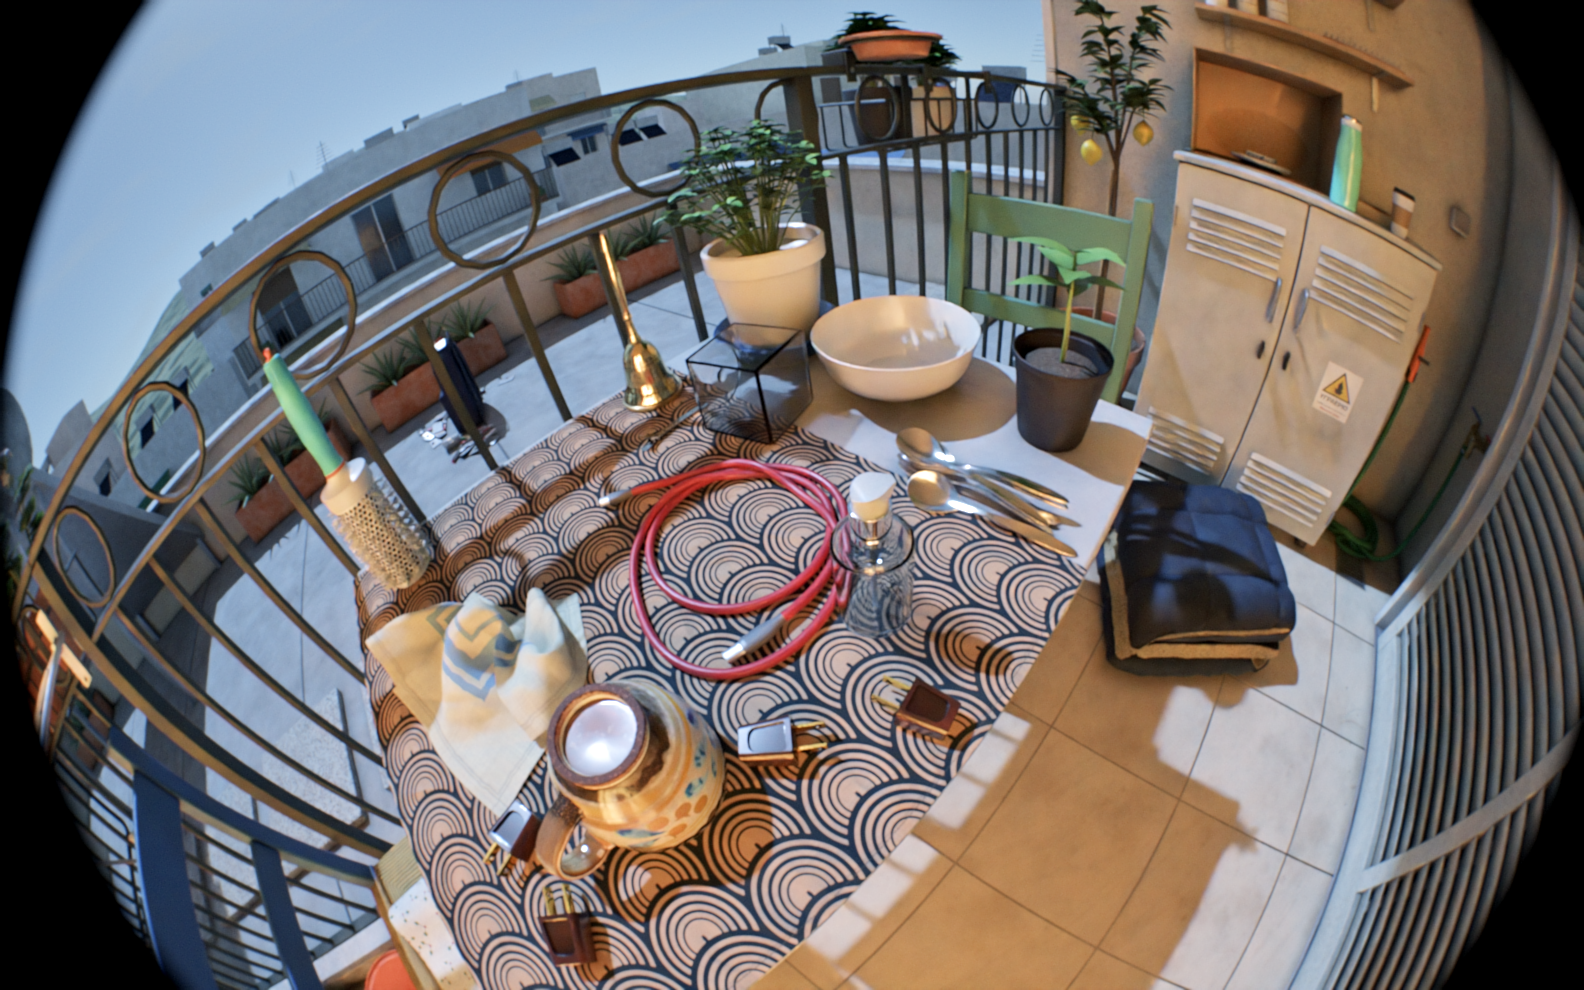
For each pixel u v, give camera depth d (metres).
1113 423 0.408
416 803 0.213
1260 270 0.755
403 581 0.352
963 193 0.750
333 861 0.288
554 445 0.497
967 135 0.883
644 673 0.288
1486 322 0.366
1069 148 1.268
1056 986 0.459
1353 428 0.710
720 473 0.408
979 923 0.589
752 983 0.149
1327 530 0.986
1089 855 0.633
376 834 0.700
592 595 0.339
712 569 0.346
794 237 0.569
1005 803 0.751
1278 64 0.597
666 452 0.457
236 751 0.755
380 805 0.764
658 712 0.207
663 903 0.181
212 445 1.435
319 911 0.468
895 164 2.166
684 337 2.406
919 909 0.630
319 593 1.350
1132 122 1.064
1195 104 0.747
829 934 0.615
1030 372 0.353
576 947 0.148
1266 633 0.712
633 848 0.190
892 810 0.211
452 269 2.389
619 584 0.344
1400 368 0.543
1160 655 0.815
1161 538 0.861
